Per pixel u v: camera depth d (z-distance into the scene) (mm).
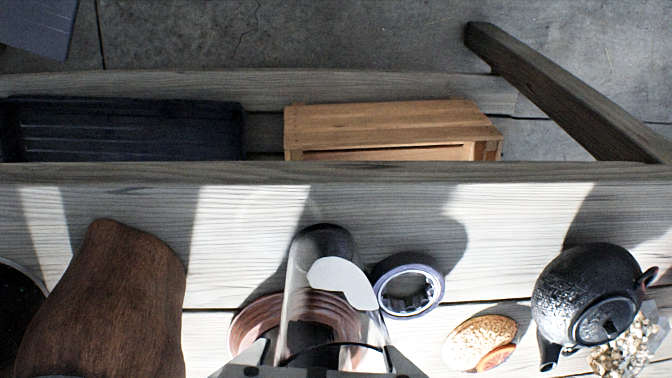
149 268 385
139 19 1117
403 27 1182
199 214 413
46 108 980
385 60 1221
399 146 1097
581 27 1210
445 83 1030
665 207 454
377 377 183
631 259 410
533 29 1206
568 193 434
